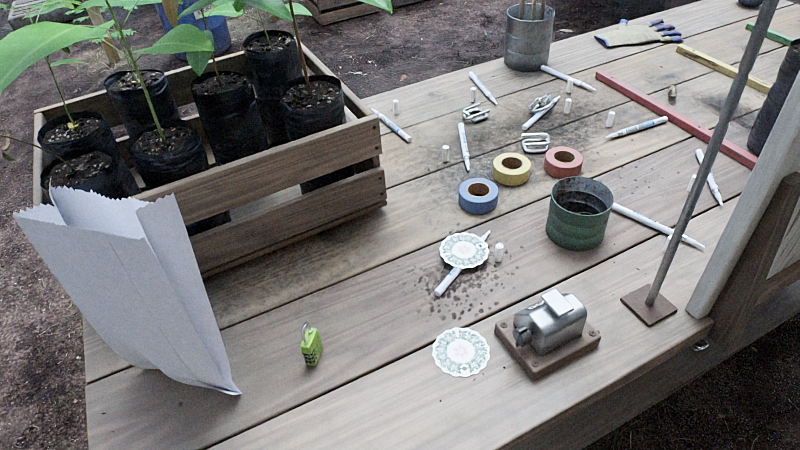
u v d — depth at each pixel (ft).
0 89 1.440
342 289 2.332
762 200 1.654
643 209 2.599
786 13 4.294
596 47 3.976
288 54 2.724
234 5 2.419
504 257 2.416
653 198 2.656
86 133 2.222
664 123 3.156
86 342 2.192
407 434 1.820
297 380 2.004
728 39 3.971
